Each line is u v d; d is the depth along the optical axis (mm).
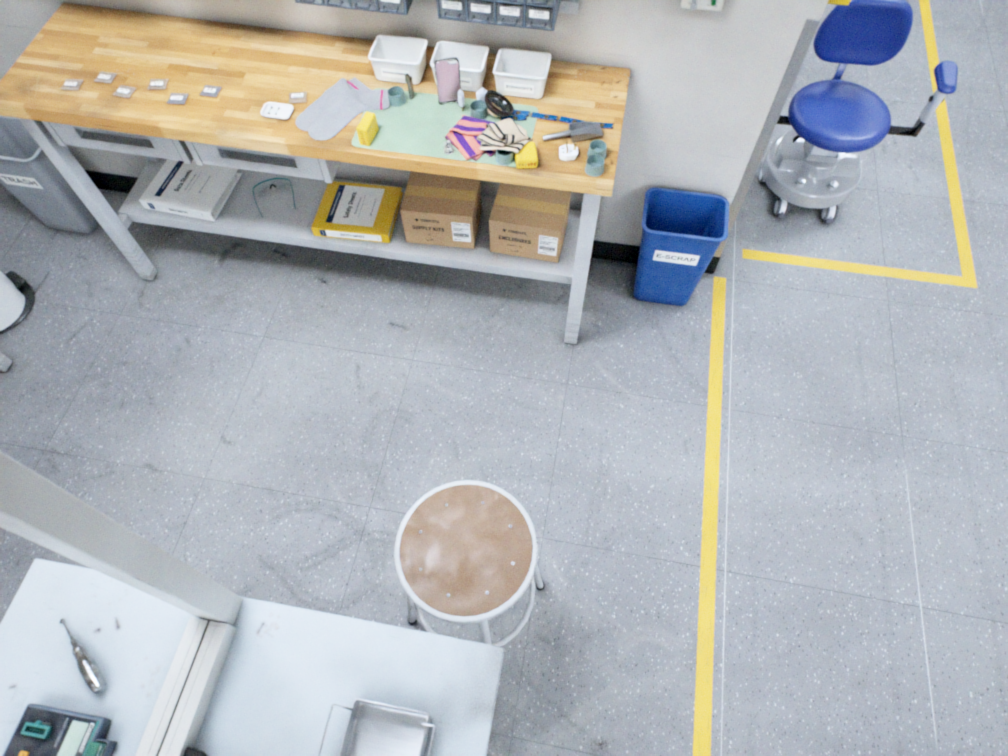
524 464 2465
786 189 2905
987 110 3310
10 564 2316
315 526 2364
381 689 1284
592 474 2443
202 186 2672
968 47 3532
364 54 2172
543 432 2525
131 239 2699
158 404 2600
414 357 2687
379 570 2288
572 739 2042
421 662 1305
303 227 2621
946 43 3550
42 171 2665
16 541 2353
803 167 2902
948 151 3184
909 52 3522
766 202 3053
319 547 2328
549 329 2743
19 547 2343
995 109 3312
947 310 2763
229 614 1315
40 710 1245
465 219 2427
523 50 2048
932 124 3271
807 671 2126
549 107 2045
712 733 2047
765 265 2884
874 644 2162
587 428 2531
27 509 767
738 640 2170
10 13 2395
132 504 2411
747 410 2559
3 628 1347
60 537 826
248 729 1255
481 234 2594
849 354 2670
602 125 2002
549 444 2501
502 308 2795
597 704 2087
